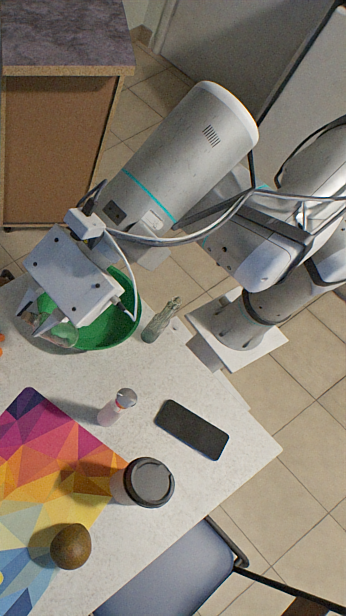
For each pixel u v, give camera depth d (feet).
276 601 4.611
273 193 1.495
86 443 2.827
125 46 3.922
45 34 3.979
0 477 2.734
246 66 7.067
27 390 2.970
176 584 3.277
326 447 5.283
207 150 1.411
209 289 6.181
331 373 5.678
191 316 3.967
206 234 1.482
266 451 2.820
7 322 3.183
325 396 5.548
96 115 4.582
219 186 1.621
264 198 1.557
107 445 2.825
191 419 2.871
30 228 6.588
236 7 6.728
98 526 2.626
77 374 3.024
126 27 4.035
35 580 2.503
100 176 7.028
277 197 1.489
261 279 1.598
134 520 2.642
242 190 1.585
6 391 2.968
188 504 2.682
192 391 2.982
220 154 1.419
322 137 1.594
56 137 4.832
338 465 5.196
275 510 4.983
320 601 2.611
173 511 2.665
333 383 5.621
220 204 1.559
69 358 3.072
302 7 6.029
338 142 1.519
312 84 4.788
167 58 8.182
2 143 4.850
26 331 3.155
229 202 1.550
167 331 3.167
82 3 4.180
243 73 7.165
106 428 2.871
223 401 2.955
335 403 5.511
